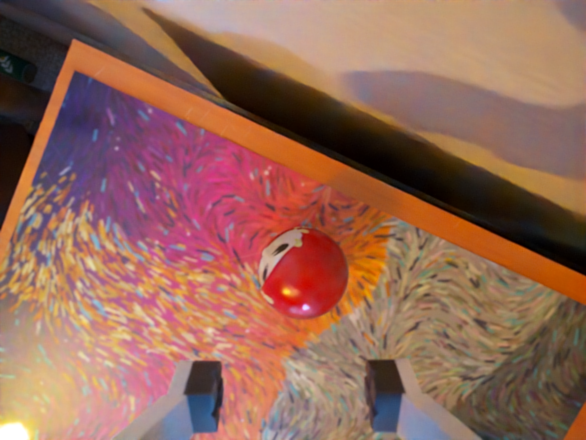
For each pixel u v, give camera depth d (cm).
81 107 23.7
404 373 13.3
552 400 26.0
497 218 53.0
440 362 25.6
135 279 25.0
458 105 17.7
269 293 20.1
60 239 24.6
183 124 23.8
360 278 25.0
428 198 65.0
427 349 25.5
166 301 25.1
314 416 26.1
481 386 25.8
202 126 23.9
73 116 23.7
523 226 49.0
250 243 24.7
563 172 20.4
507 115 16.3
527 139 18.0
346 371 25.7
